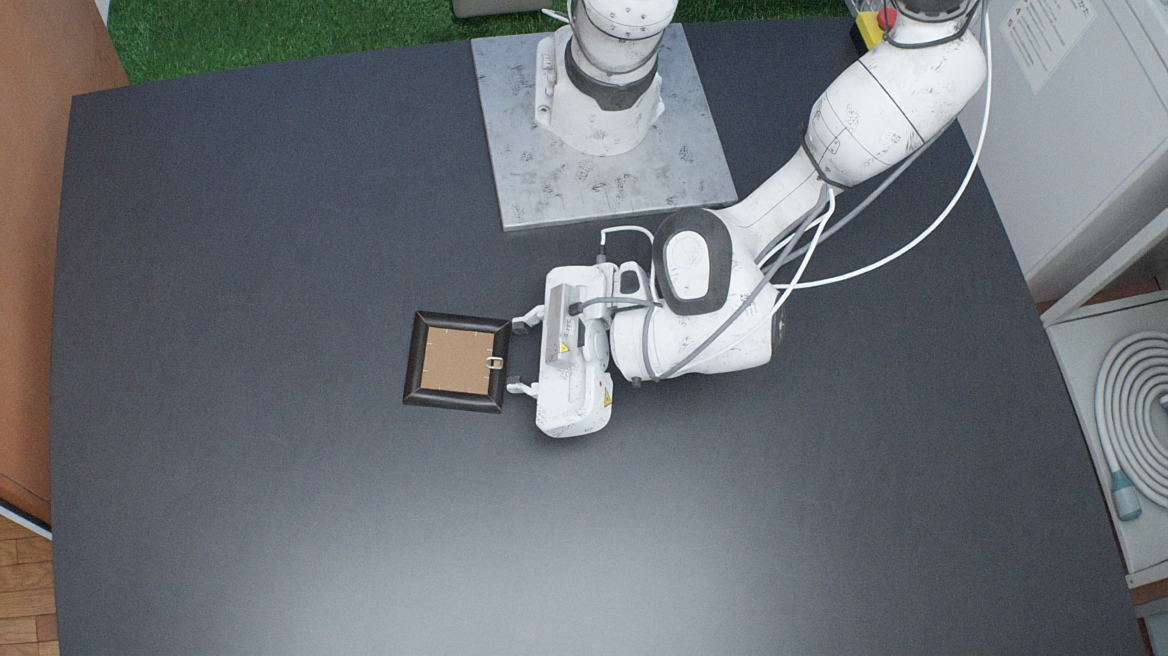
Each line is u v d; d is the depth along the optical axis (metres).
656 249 0.981
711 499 1.102
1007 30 1.863
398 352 1.133
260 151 1.229
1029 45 1.801
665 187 1.261
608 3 0.930
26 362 1.212
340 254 1.179
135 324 1.103
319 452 1.068
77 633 0.935
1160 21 1.412
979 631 1.066
